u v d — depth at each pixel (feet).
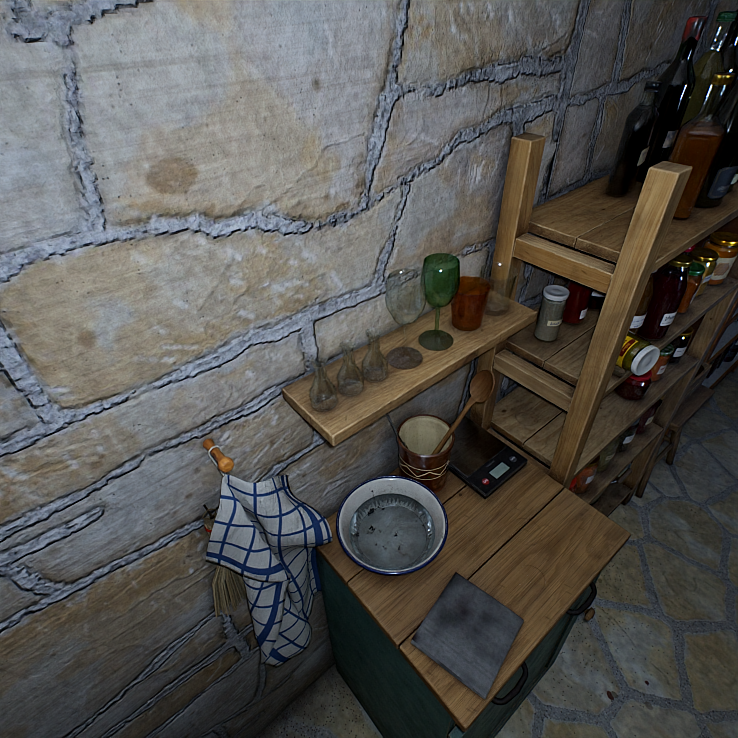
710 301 4.247
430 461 3.496
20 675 2.524
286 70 1.923
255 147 1.985
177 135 1.780
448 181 2.822
